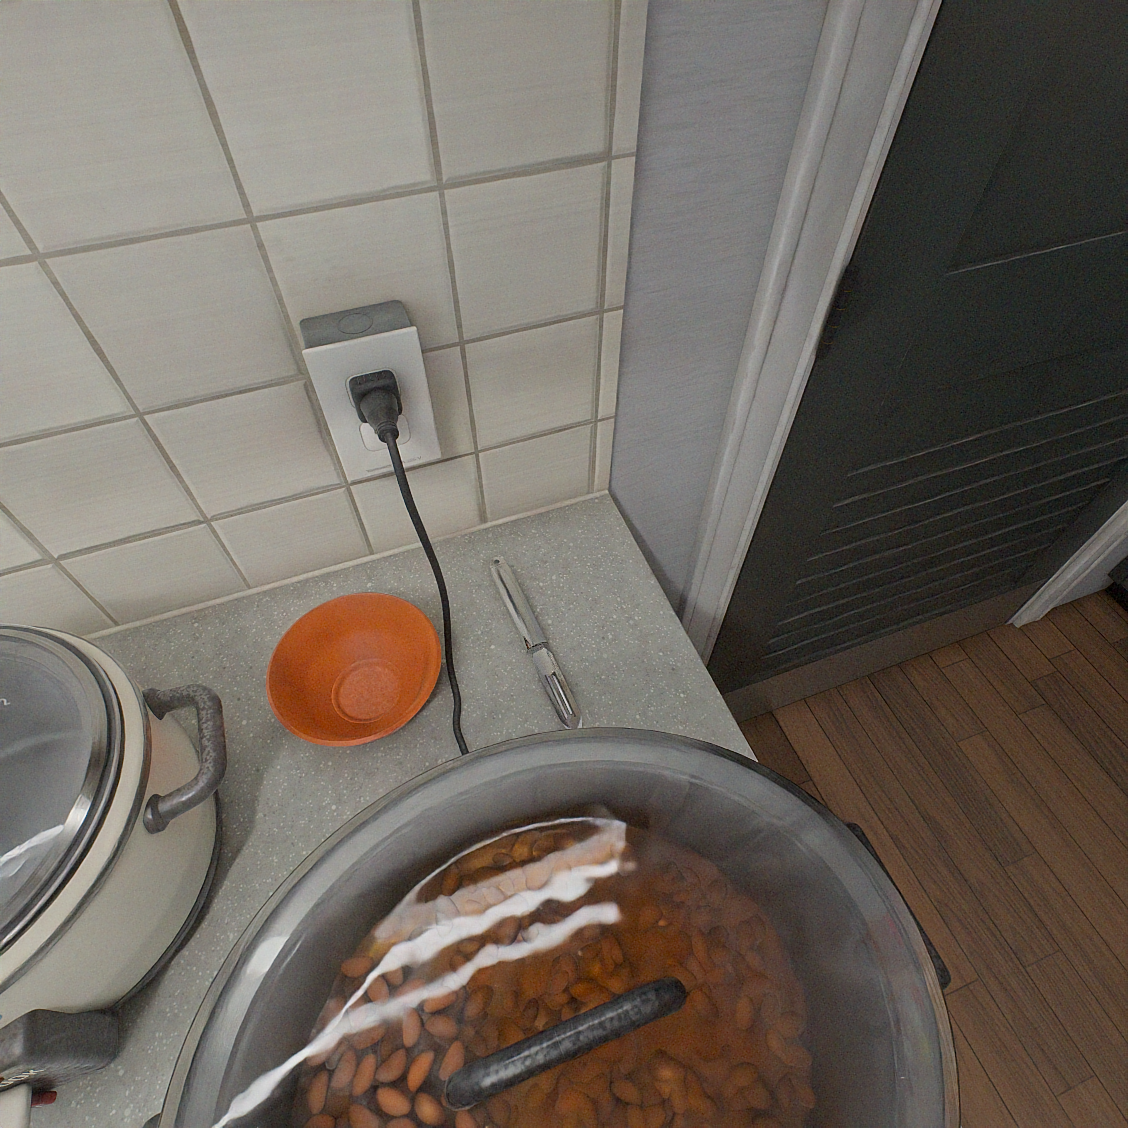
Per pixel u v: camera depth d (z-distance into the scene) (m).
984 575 1.355
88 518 0.510
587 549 0.659
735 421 0.682
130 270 0.395
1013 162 0.588
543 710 0.560
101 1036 0.393
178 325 0.427
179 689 0.422
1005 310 0.726
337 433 0.480
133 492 0.507
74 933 0.344
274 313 0.443
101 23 0.314
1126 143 0.618
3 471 0.459
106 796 0.356
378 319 0.449
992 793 1.415
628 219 0.481
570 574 0.641
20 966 0.323
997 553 1.288
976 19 0.471
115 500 0.507
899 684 1.562
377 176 0.403
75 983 0.361
